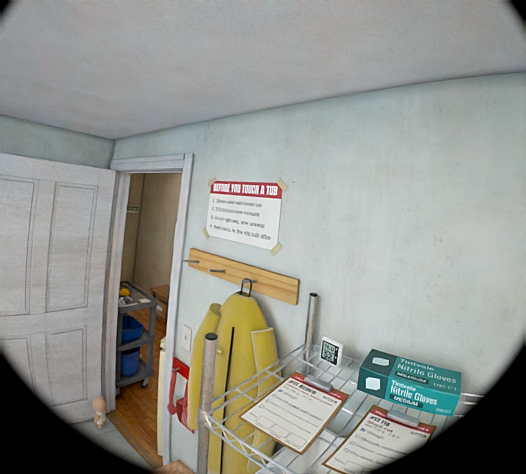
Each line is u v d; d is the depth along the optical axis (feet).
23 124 5.313
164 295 12.311
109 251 6.594
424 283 2.272
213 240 4.065
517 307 1.781
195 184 4.513
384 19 1.687
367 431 1.511
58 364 5.404
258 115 3.788
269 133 3.620
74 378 5.654
